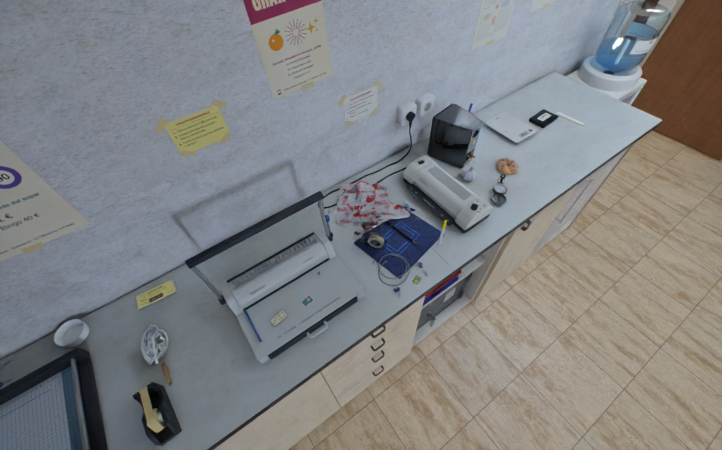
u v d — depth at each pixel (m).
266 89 0.952
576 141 1.507
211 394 0.922
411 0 1.043
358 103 1.190
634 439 1.559
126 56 0.716
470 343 1.859
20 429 0.871
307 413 1.300
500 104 1.705
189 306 1.087
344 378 1.285
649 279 2.051
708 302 1.947
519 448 1.556
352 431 1.624
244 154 1.050
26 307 0.954
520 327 1.902
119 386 0.945
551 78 1.835
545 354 1.807
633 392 1.678
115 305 1.100
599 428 1.591
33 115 0.689
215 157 0.997
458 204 1.198
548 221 1.648
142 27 0.701
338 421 1.653
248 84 0.912
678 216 2.334
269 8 0.819
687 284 2.021
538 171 1.400
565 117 1.611
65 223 0.866
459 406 1.671
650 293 1.995
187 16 0.734
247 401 0.908
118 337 1.033
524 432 1.593
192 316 1.065
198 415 0.892
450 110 1.353
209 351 0.995
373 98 1.217
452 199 1.213
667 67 2.606
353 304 1.068
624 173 2.608
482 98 1.646
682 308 1.932
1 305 0.907
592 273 2.092
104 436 0.864
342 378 1.266
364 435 1.612
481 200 1.199
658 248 2.183
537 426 1.606
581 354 1.799
